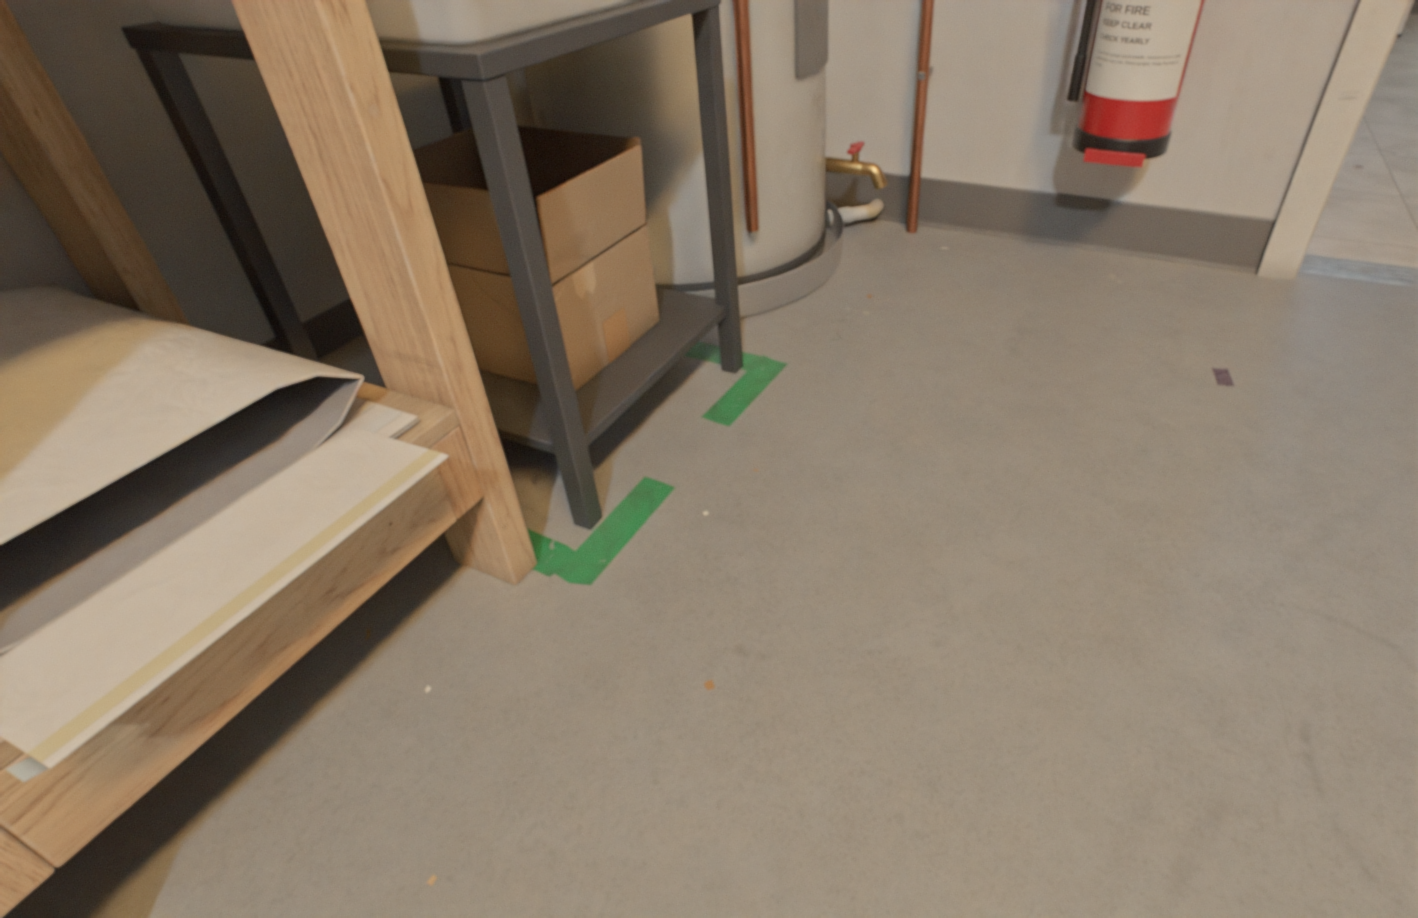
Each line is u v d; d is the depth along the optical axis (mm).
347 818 645
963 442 1026
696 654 767
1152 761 660
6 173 817
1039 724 692
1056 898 577
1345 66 1176
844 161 1417
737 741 690
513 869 607
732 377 1173
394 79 1192
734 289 1107
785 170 1258
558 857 614
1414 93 2323
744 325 1302
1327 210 1623
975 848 608
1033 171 1471
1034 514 911
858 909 576
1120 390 1112
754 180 1193
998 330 1261
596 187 878
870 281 1420
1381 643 749
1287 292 1335
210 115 974
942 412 1083
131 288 851
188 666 534
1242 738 675
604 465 1013
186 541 562
